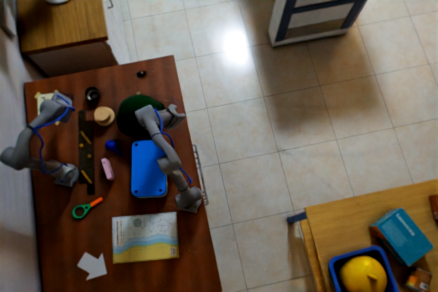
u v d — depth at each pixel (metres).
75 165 1.800
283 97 2.856
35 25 1.995
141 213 1.742
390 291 1.761
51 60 2.088
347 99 2.852
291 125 2.798
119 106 1.750
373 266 1.709
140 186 1.697
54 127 1.849
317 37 2.953
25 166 1.359
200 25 3.015
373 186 2.681
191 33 2.996
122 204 1.752
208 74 2.904
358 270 1.703
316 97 2.856
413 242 1.816
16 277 1.493
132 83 1.910
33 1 2.033
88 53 2.099
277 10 2.606
